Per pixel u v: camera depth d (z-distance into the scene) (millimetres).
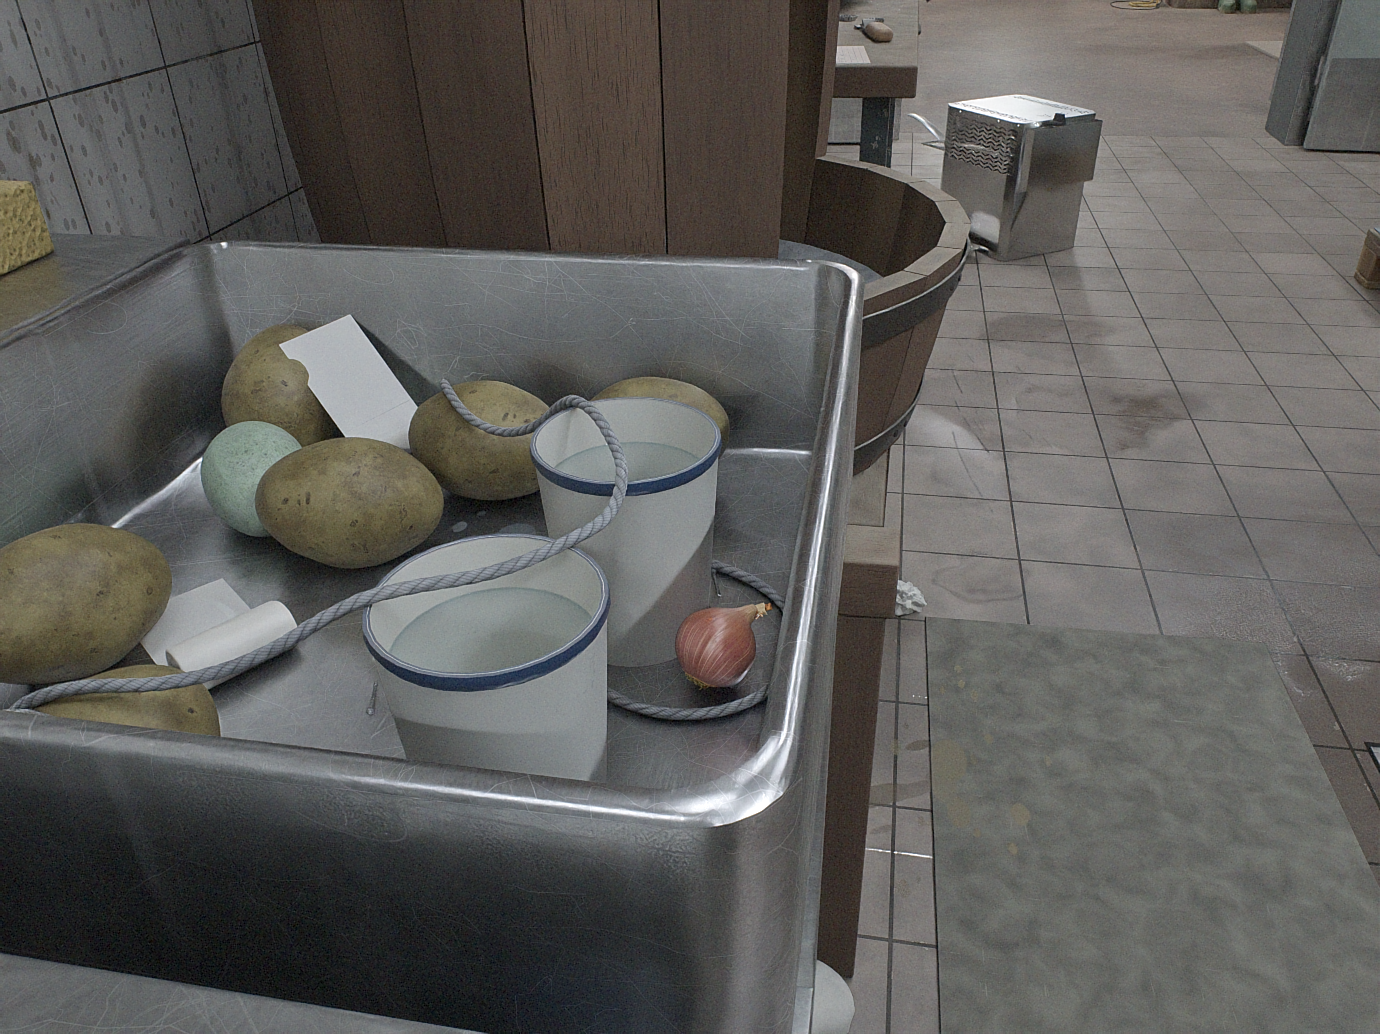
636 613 490
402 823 281
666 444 527
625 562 473
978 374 2552
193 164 999
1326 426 2279
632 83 698
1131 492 2063
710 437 497
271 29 810
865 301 851
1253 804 1373
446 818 277
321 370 670
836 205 1255
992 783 1415
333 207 865
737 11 684
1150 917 1230
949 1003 1144
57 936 343
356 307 689
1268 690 1558
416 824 280
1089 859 1304
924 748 1480
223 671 380
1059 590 1792
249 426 608
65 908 333
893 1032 1123
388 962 316
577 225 755
